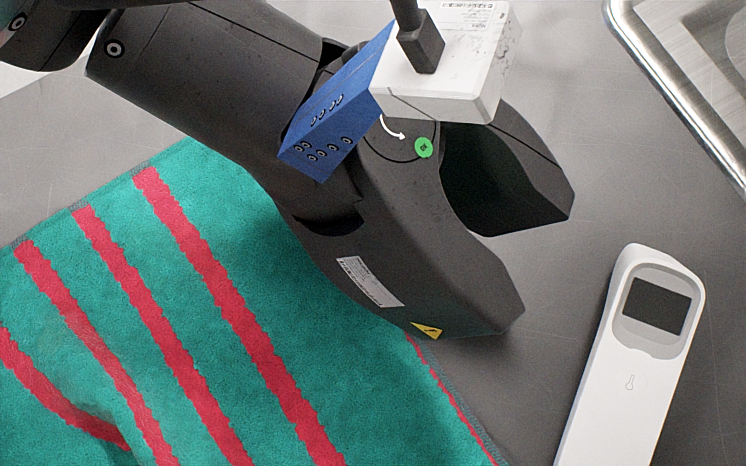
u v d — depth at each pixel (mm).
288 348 517
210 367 514
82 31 409
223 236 537
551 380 513
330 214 446
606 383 478
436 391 509
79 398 494
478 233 505
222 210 542
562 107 563
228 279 529
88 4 289
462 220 499
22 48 400
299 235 471
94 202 544
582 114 562
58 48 407
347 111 343
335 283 472
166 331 520
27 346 513
